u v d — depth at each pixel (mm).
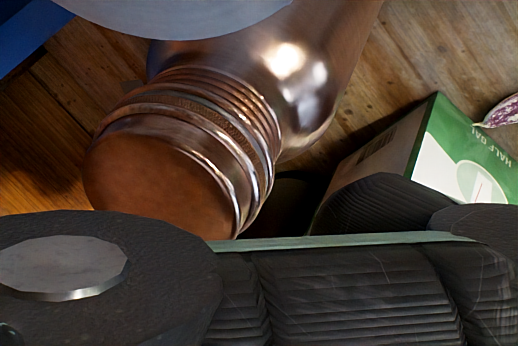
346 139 513
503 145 477
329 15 272
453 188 414
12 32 382
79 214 62
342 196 118
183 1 209
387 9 443
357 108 494
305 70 254
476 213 69
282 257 56
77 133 749
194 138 212
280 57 250
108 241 57
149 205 228
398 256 57
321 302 52
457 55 448
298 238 62
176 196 222
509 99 447
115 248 55
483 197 429
